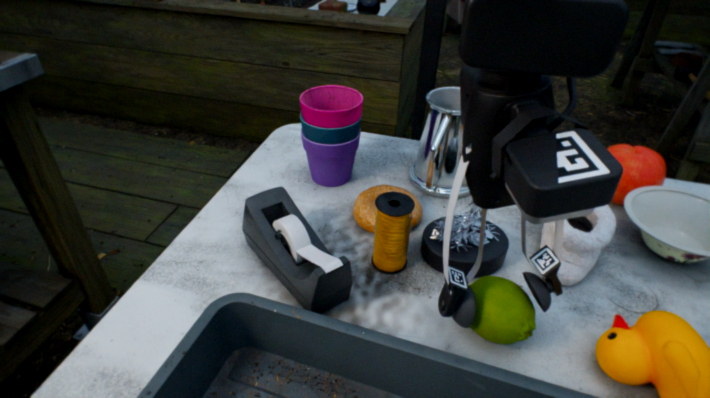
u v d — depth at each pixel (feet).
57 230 3.461
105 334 1.417
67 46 7.269
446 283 1.310
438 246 1.647
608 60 0.690
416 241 1.793
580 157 0.830
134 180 6.376
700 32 11.575
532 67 0.722
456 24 13.043
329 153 1.935
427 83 3.110
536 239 1.814
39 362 4.049
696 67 7.028
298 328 1.277
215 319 1.274
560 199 0.806
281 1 7.420
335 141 1.905
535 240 1.809
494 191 1.079
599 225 1.542
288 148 2.369
